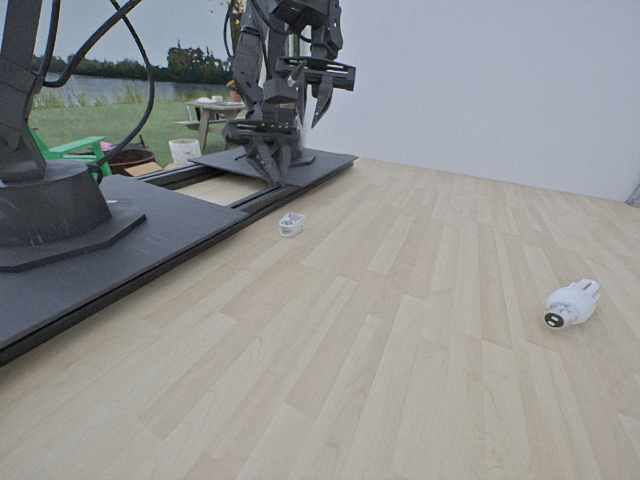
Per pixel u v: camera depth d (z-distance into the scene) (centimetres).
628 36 64.1
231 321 30.4
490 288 38.7
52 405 21.7
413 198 69.7
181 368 25.1
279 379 24.8
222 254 42.0
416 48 83.8
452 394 24.6
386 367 26.6
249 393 23.5
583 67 69.7
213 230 39.2
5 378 23.3
